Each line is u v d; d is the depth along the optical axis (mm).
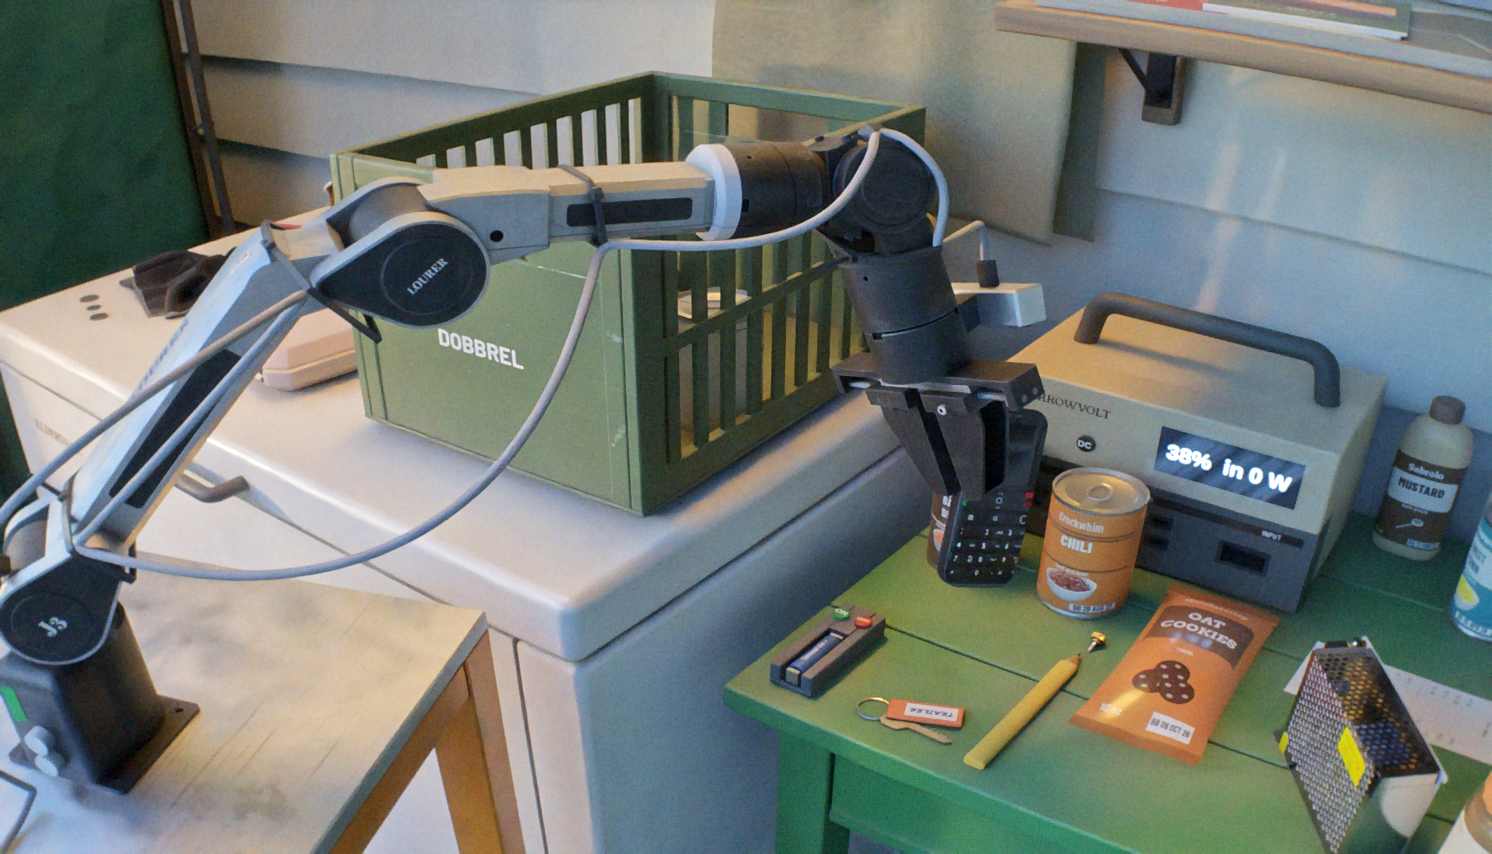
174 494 1181
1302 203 1091
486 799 877
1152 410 994
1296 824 766
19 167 1555
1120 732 844
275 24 1874
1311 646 948
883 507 1184
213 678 754
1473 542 951
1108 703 862
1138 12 799
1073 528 962
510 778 908
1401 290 1071
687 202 668
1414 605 993
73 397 1242
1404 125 1009
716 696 1045
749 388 1009
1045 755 846
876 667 943
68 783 654
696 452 966
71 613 611
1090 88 1129
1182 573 1036
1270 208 1111
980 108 1159
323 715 727
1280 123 1077
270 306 602
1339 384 982
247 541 1119
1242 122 1098
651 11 1447
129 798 648
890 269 718
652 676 955
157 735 695
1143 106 1131
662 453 927
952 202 1223
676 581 940
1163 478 1012
